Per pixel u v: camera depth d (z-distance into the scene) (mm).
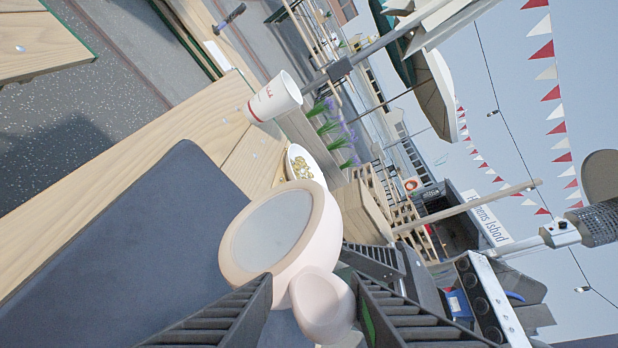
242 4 1848
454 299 244
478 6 924
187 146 370
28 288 175
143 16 1546
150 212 288
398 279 253
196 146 388
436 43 1041
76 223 229
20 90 840
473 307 226
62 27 591
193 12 1817
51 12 581
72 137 925
